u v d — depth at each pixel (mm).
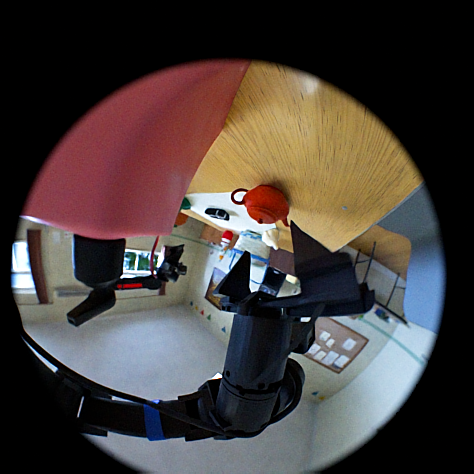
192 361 1761
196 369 1619
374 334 683
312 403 1019
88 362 557
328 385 973
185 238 2569
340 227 122
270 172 98
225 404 50
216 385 93
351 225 97
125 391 634
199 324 2939
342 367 915
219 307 2527
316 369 1215
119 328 1536
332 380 960
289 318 69
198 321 3014
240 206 247
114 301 50
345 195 63
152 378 1079
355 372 722
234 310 143
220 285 142
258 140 56
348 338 980
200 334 2587
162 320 2459
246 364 60
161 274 458
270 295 101
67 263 640
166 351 1718
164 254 2267
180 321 2735
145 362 1274
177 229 2301
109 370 736
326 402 818
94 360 666
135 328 1799
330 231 154
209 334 2708
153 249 252
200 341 2363
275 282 1486
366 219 65
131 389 719
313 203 114
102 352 885
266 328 67
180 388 1140
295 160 63
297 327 121
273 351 61
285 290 1713
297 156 57
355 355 823
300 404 1072
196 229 2715
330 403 719
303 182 88
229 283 143
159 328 2177
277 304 69
